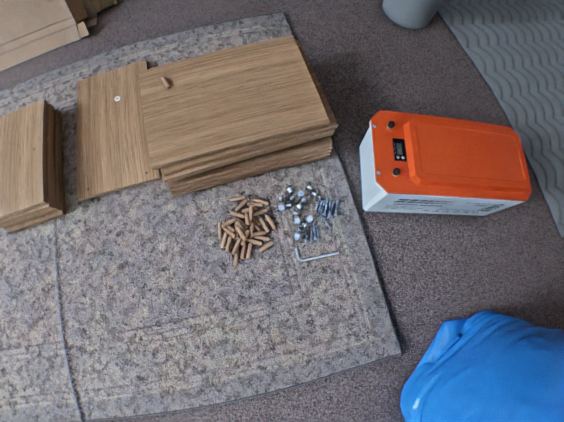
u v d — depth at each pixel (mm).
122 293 707
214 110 698
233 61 740
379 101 880
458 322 692
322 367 668
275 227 751
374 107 873
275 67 736
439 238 765
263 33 940
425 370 636
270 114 696
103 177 775
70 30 923
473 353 554
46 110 768
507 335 522
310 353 677
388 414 640
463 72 928
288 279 726
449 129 643
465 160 622
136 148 800
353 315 702
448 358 619
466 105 888
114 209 767
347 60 922
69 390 631
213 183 770
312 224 760
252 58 743
